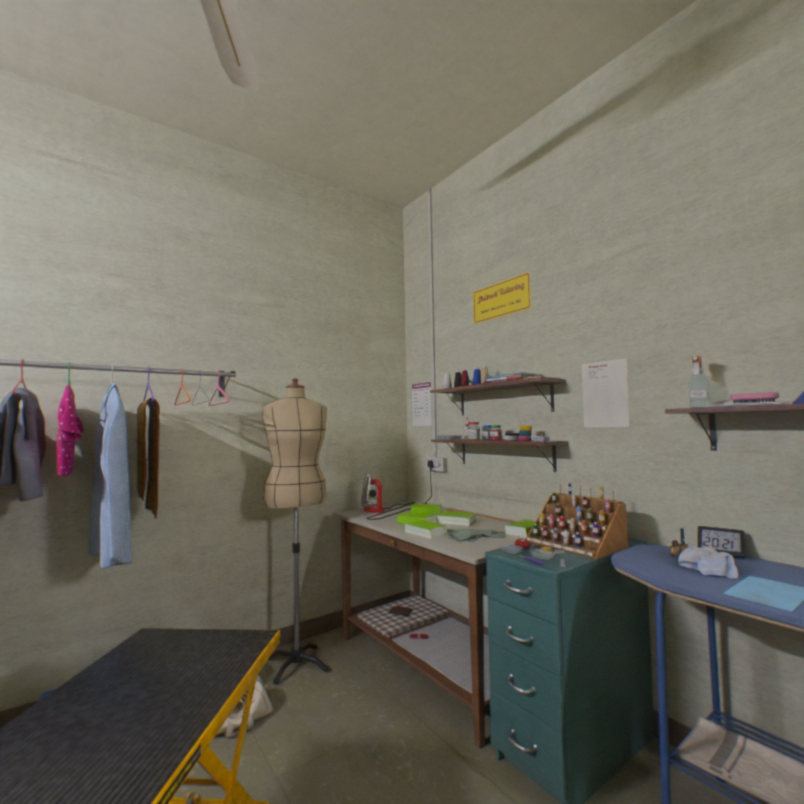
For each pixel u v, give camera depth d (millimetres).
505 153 2437
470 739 1747
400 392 3133
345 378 2873
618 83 1917
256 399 2520
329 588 2731
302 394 2356
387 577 2989
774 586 1216
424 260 3015
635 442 1835
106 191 2138
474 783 1533
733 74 1573
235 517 2419
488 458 2507
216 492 2367
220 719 974
